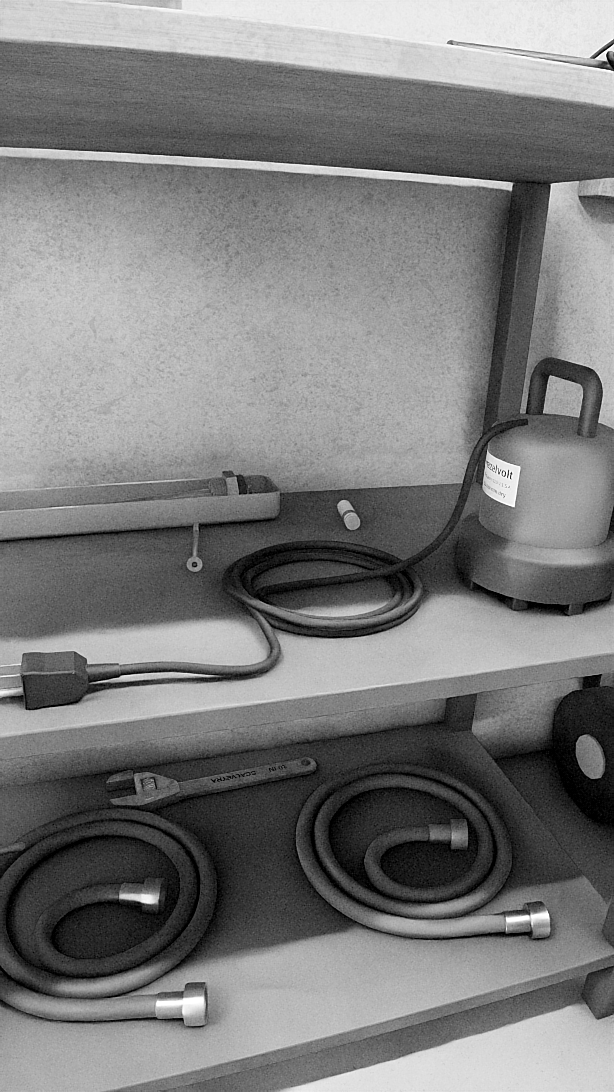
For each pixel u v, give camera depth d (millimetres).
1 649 478
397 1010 611
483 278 792
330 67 312
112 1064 557
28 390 702
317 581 581
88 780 864
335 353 777
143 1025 589
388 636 517
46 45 281
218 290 718
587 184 765
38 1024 583
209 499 690
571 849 921
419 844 792
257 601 517
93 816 789
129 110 423
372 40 313
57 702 420
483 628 533
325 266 739
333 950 665
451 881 745
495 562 556
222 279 715
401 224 744
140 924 681
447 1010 621
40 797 833
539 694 1061
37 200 642
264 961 651
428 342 802
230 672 450
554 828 955
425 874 753
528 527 546
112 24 283
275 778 874
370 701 460
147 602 550
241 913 699
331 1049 672
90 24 281
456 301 793
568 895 732
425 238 757
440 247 765
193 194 678
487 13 687
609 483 537
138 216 672
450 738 970
